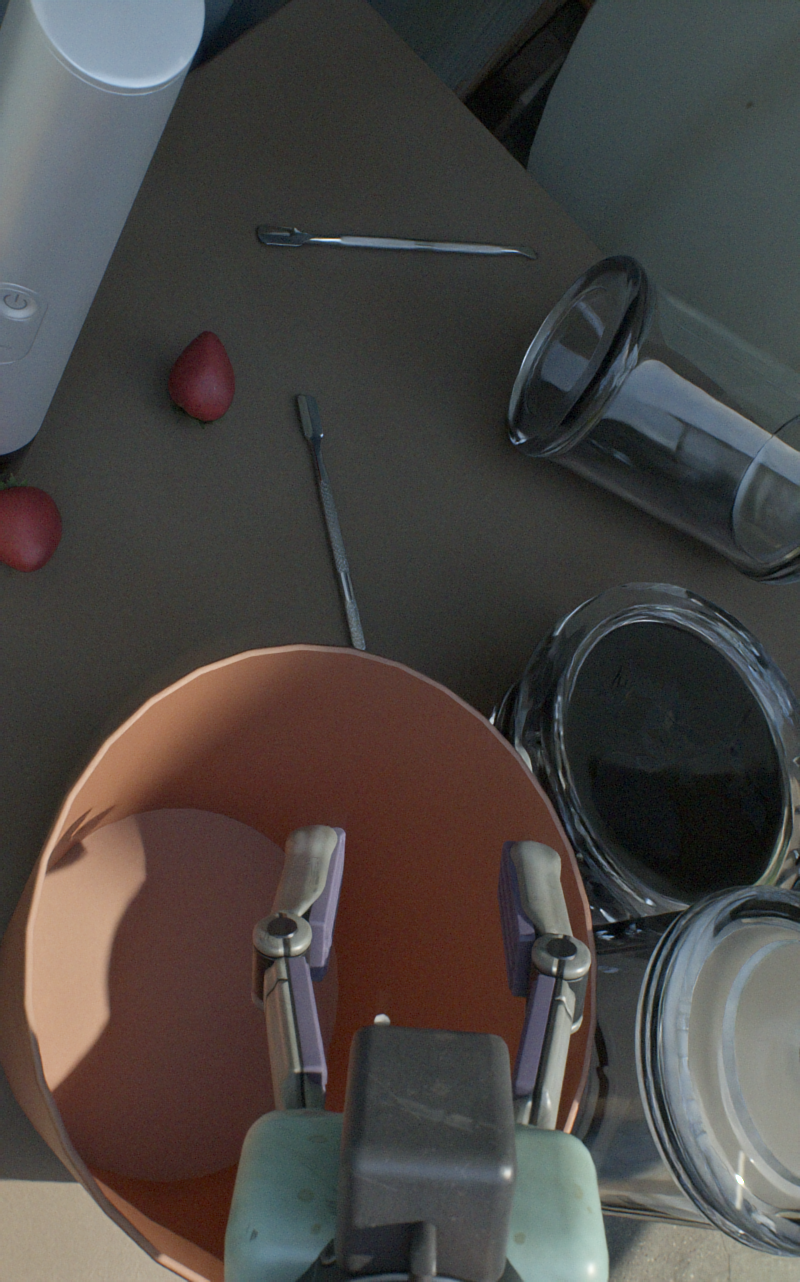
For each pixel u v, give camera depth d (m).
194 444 0.402
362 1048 0.166
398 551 0.431
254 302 0.434
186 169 0.437
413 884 0.333
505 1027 0.298
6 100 0.225
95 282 0.276
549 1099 0.203
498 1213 0.151
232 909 0.353
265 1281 0.163
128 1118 0.321
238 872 0.357
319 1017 0.356
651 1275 1.299
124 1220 0.214
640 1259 1.298
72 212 0.243
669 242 0.644
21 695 0.346
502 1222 0.152
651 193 0.630
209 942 0.346
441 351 0.473
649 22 0.571
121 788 0.309
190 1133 0.327
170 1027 0.333
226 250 0.435
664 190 0.625
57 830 0.230
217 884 0.353
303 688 0.289
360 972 0.354
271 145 0.462
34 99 0.220
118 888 0.338
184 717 0.280
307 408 0.428
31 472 0.369
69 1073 0.317
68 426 0.381
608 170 0.635
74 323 0.287
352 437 0.437
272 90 0.471
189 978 0.340
